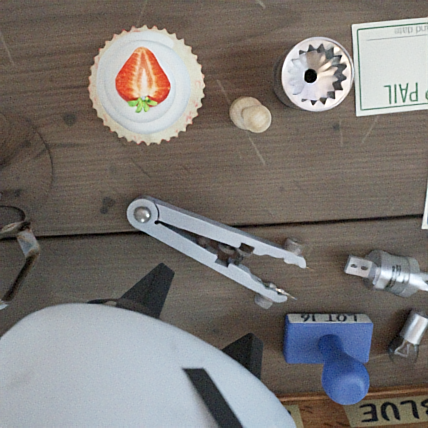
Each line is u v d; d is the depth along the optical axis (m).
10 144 0.246
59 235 0.324
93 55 0.283
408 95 0.283
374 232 0.309
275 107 0.289
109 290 0.326
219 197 0.305
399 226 0.308
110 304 0.329
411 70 0.278
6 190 0.232
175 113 0.241
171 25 0.277
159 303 0.093
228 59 0.281
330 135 0.292
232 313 0.329
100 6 0.275
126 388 0.061
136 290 0.104
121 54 0.230
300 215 0.307
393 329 0.329
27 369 0.061
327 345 0.297
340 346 0.295
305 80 0.284
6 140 0.244
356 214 0.306
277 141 0.294
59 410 0.056
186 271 0.321
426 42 0.274
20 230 0.293
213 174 0.301
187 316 0.330
